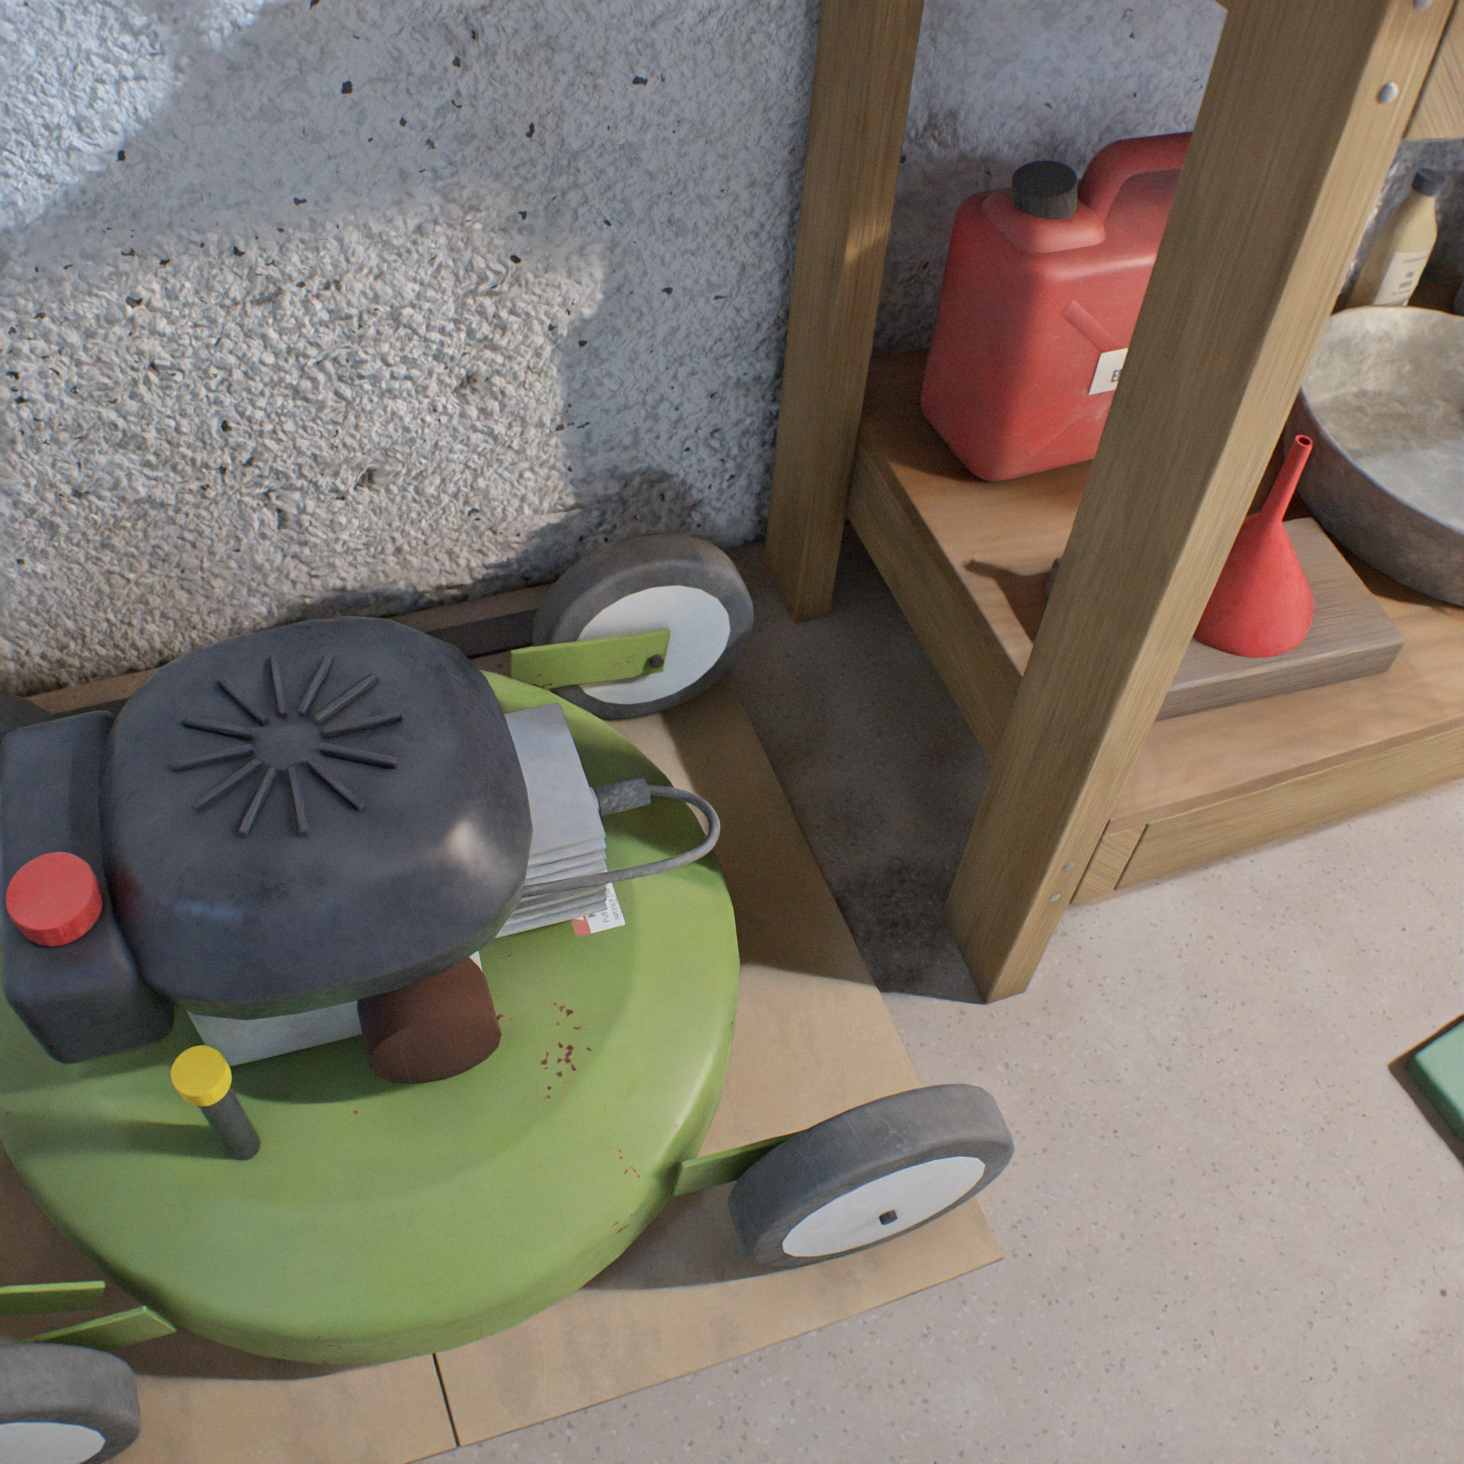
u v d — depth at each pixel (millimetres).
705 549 1125
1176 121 1152
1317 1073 1038
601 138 996
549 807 836
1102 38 1062
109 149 866
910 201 1135
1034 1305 915
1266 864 1168
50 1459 745
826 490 1196
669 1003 892
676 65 968
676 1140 850
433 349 1095
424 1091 830
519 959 894
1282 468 885
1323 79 503
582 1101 835
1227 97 561
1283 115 531
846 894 1130
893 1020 1057
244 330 1022
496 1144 811
